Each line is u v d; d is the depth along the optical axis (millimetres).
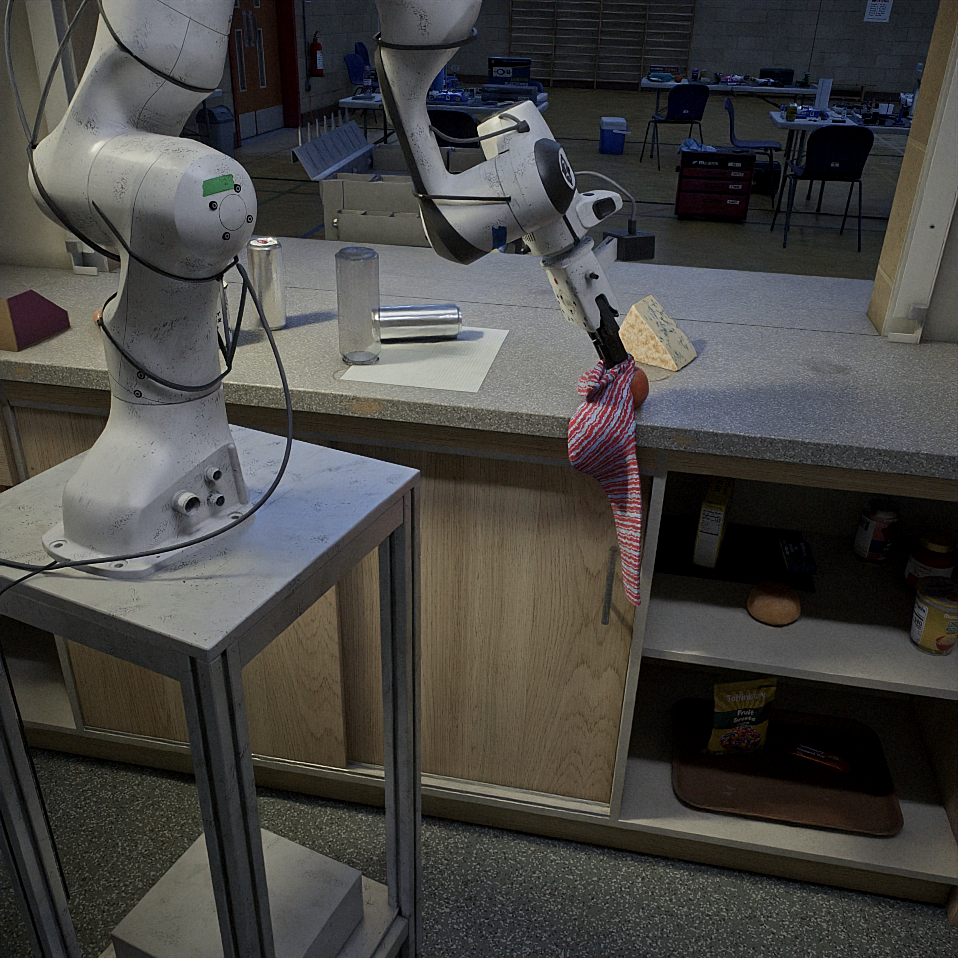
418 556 1152
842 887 1670
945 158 1447
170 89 823
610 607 1428
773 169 7732
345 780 1732
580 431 1255
